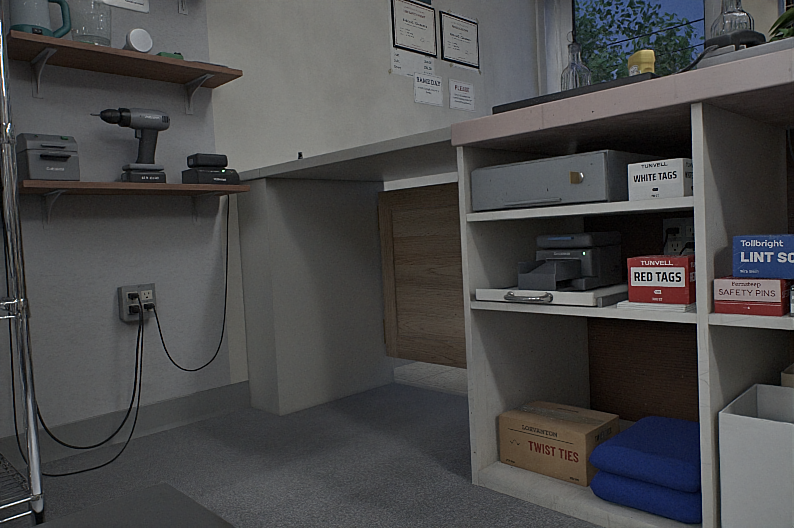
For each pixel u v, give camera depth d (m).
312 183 2.161
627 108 1.078
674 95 1.018
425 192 2.186
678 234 1.540
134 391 1.828
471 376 1.409
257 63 2.231
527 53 3.500
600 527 1.195
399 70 2.752
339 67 2.507
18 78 1.689
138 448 1.809
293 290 2.103
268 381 2.099
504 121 1.269
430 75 2.901
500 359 1.483
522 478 1.362
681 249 1.538
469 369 1.412
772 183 1.314
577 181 1.186
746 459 1.009
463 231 1.396
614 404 1.750
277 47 2.293
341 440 1.786
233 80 2.161
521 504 1.312
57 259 1.758
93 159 1.828
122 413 1.883
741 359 1.156
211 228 2.100
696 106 1.013
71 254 1.784
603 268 1.358
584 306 1.201
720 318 1.012
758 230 1.238
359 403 2.172
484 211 1.385
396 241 2.323
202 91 2.077
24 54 1.641
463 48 3.071
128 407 1.900
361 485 1.456
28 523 1.344
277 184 2.057
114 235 1.871
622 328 1.716
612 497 1.196
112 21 1.868
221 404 2.121
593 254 1.325
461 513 1.284
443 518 1.266
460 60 3.054
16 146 1.634
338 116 2.503
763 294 0.974
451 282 2.136
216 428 1.965
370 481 1.477
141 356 1.820
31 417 1.168
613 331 1.736
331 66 2.477
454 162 1.874
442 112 2.967
